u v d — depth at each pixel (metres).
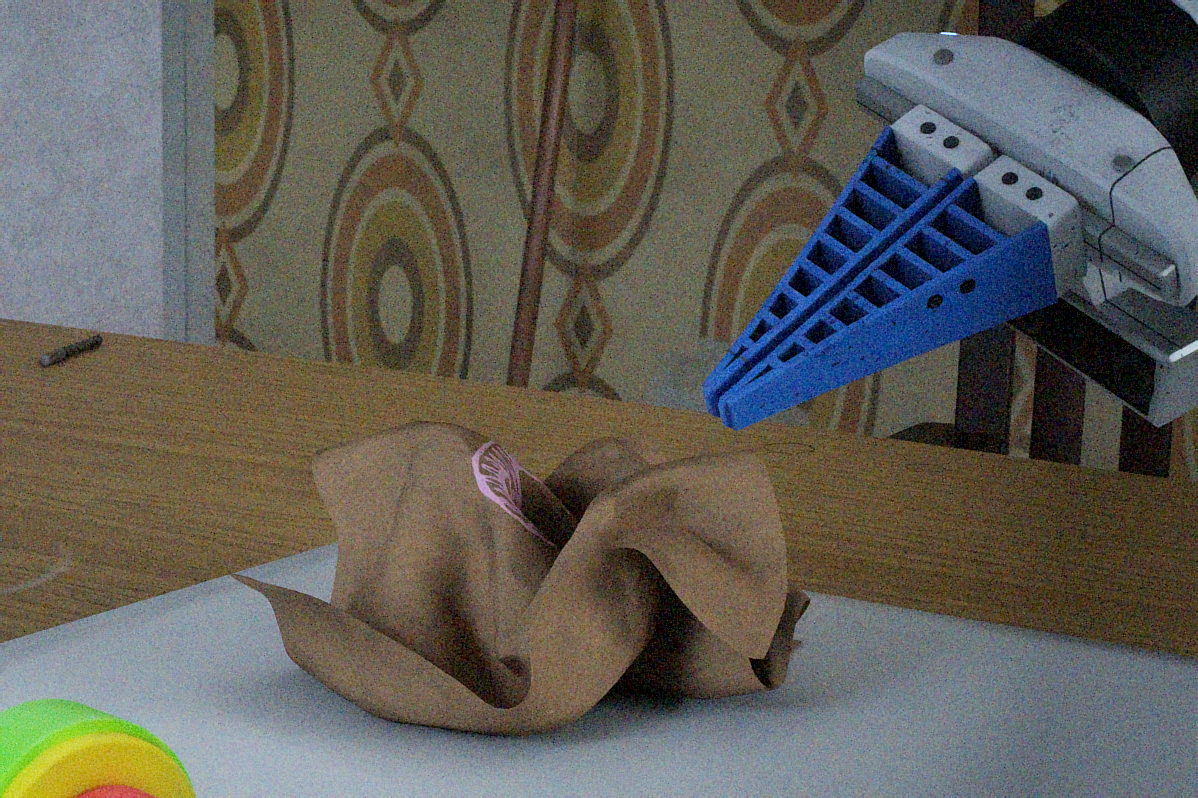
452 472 0.902
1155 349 0.745
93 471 1.254
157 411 1.395
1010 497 1.195
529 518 0.929
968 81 0.739
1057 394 1.916
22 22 4.707
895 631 0.976
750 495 0.888
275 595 0.875
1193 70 0.715
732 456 0.897
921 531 1.132
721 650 0.869
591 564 0.844
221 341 3.475
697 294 3.022
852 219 0.729
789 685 0.911
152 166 5.021
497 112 3.151
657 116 3.016
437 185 3.222
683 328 3.041
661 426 1.354
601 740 0.855
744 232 2.971
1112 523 1.144
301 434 1.336
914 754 0.836
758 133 2.938
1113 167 0.701
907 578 1.055
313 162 3.334
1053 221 0.702
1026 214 0.707
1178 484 1.220
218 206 3.441
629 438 0.987
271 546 1.112
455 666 0.880
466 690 0.830
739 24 2.930
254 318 3.434
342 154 3.304
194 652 0.956
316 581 1.052
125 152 4.959
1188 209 0.689
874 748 0.843
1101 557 1.086
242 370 1.511
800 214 2.922
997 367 1.916
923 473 1.244
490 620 0.895
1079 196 0.713
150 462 1.273
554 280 3.140
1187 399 0.756
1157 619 0.991
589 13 3.049
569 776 0.820
